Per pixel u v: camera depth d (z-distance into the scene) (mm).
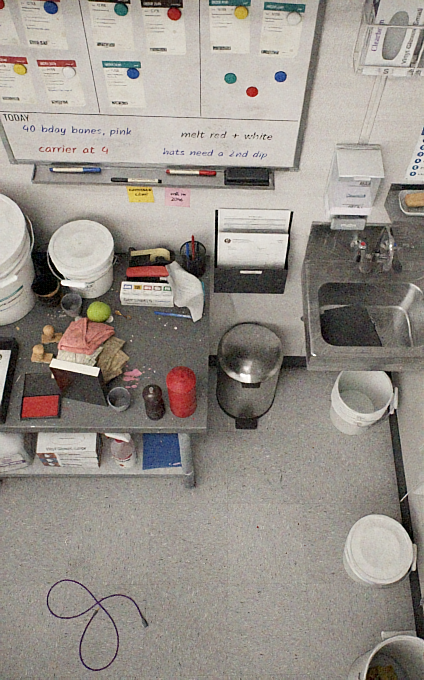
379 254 2102
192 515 2618
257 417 2821
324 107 1667
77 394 1854
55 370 1732
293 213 2034
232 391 2604
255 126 1702
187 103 1633
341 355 2049
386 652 2347
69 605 2428
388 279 2206
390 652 2325
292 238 2146
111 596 2447
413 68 1475
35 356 1943
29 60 1517
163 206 1997
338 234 2105
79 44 1481
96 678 2314
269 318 2602
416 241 2143
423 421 2424
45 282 2027
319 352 2050
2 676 2302
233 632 2412
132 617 2419
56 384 1917
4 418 1845
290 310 2549
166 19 1429
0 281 1770
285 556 2558
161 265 2116
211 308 2529
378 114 1689
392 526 2405
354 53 1520
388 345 2228
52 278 2008
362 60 1491
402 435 2689
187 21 1434
